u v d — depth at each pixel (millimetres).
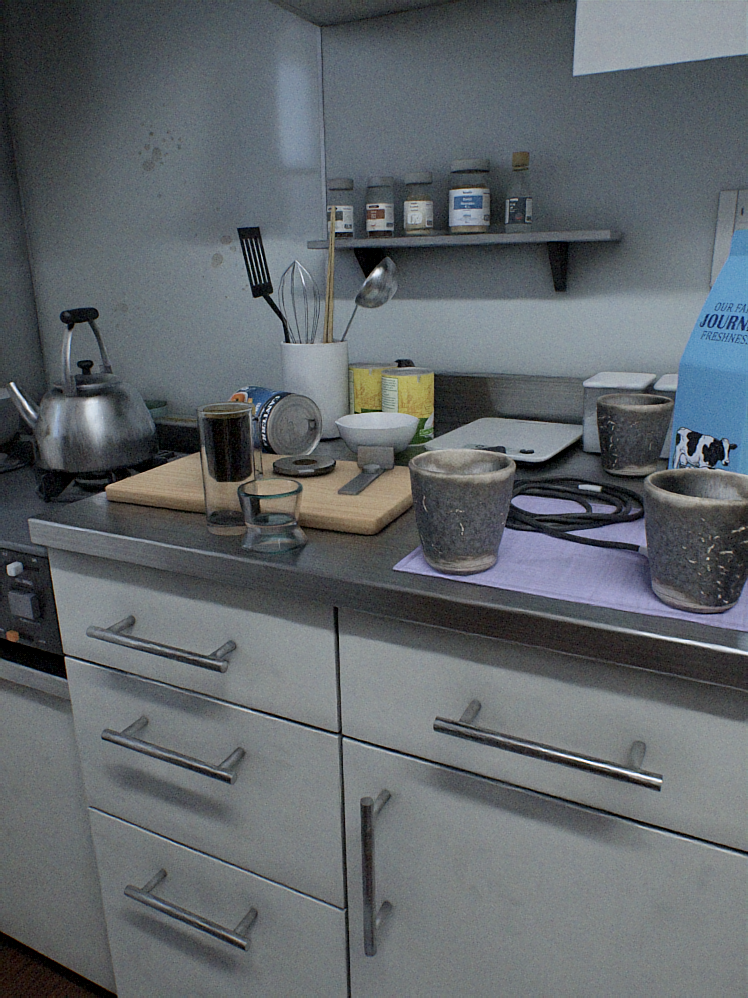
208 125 1291
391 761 673
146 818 862
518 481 864
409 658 633
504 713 605
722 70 940
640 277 1048
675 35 748
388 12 1097
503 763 619
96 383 1057
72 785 1000
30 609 911
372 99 1151
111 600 786
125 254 1450
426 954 718
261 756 747
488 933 676
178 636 755
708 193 983
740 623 523
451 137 1113
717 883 561
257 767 754
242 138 1269
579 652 541
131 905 925
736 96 941
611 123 1012
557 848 617
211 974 888
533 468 937
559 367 1132
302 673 692
